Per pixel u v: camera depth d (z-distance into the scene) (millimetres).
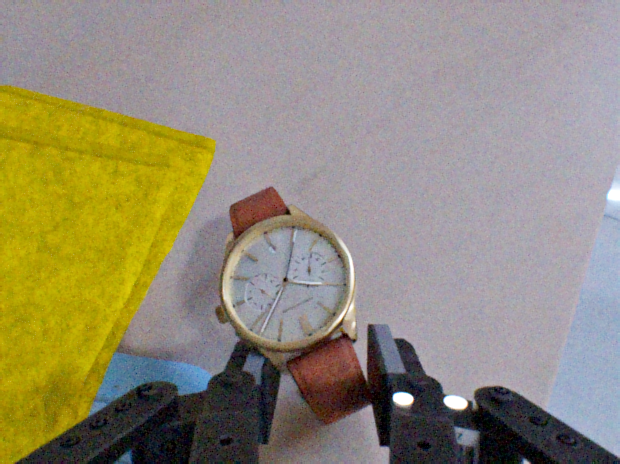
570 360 839
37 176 225
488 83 215
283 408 174
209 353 187
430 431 82
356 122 218
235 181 216
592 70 210
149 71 251
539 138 201
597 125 199
